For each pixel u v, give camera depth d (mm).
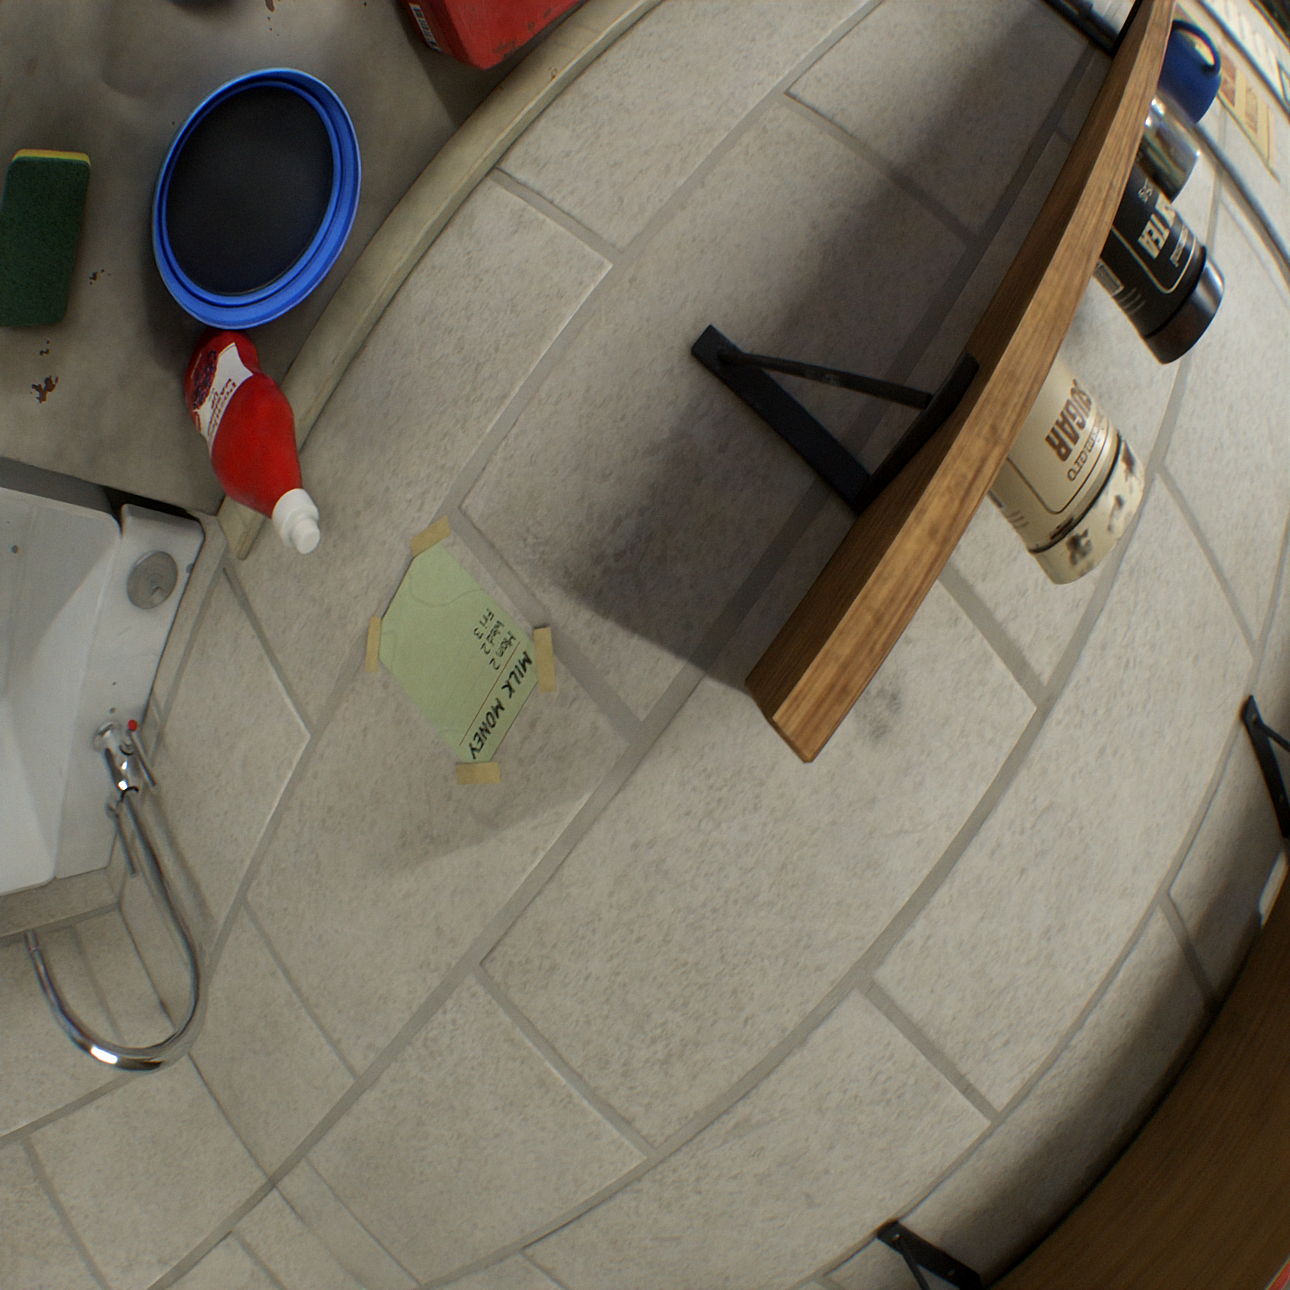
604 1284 343
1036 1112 272
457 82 355
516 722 384
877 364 340
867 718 332
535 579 387
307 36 227
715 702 355
